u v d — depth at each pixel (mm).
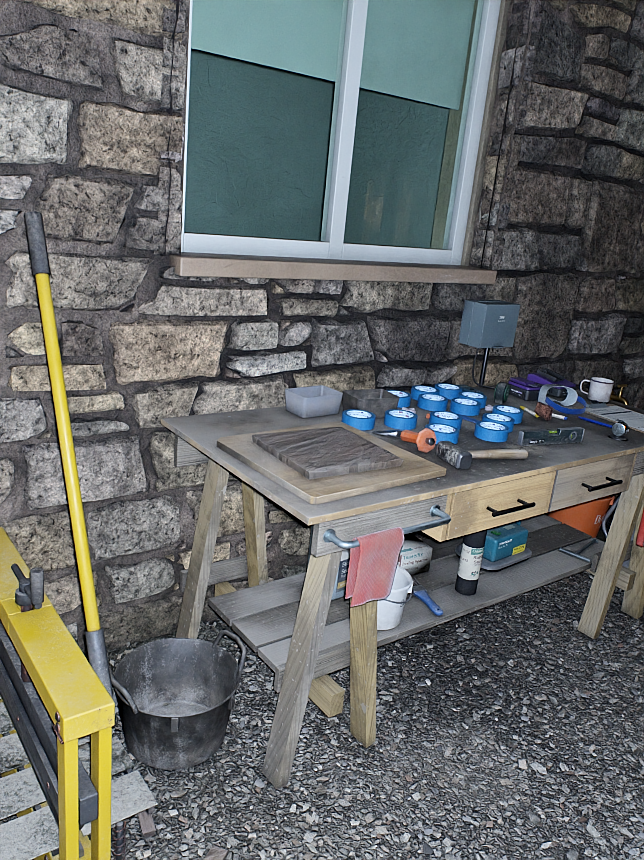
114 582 2259
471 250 2915
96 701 1255
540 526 2962
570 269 3210
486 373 3037
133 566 2290
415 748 2031
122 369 2068
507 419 2341
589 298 3319
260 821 1739
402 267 2528
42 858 1453
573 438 2247
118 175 1924
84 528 1583
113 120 1841
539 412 2495
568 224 3098
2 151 1715
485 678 2376
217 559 2488
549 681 2394
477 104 2728
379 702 2207
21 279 1833
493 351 3007
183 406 2230
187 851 1642
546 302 3131
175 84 1907
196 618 2216
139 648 2021
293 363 2432
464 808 1842
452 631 2623
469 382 2989
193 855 1632
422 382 2816
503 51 2691
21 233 1816
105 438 2119
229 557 2527
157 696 2083
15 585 1582
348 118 2410
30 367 1910
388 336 2654
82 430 2039
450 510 1827
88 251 1929
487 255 2838
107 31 1795
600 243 3245
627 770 2030
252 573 2347
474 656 2486
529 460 2048
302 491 1616
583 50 2822
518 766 2005
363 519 1642
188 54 2034
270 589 2272
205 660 2082
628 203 3276
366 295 2515
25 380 1915
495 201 2784
